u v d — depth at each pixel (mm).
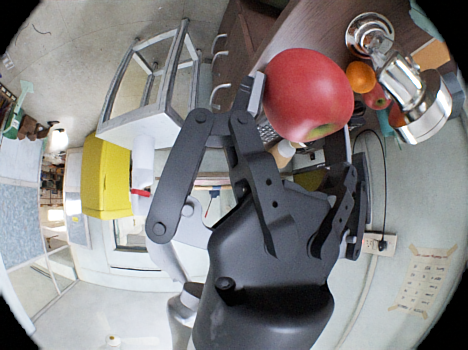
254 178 55
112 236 2215
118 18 335
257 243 57
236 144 63
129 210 1920
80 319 659
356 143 484
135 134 517
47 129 990
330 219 62
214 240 55
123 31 445
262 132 438
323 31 105
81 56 446
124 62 500
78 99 856
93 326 701
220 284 51
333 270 541
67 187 1827
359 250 67
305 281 58
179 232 57
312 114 65
